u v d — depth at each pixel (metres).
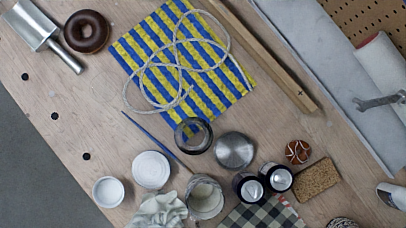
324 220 0.975
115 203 0.915
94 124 0.972
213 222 0.968
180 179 0.971
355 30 0.698
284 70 0.918
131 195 0.967
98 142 0.970
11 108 1.840
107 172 0.968
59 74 0.975
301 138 0.982
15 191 1.824
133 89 0.977
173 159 0.973
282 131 0.982
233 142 0.971
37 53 0.976
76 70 0.934
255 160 0.977
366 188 0.981
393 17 0.572
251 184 0.856
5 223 1.816
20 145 1.833
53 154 1.836
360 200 0.979
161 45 0.980
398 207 0.890
